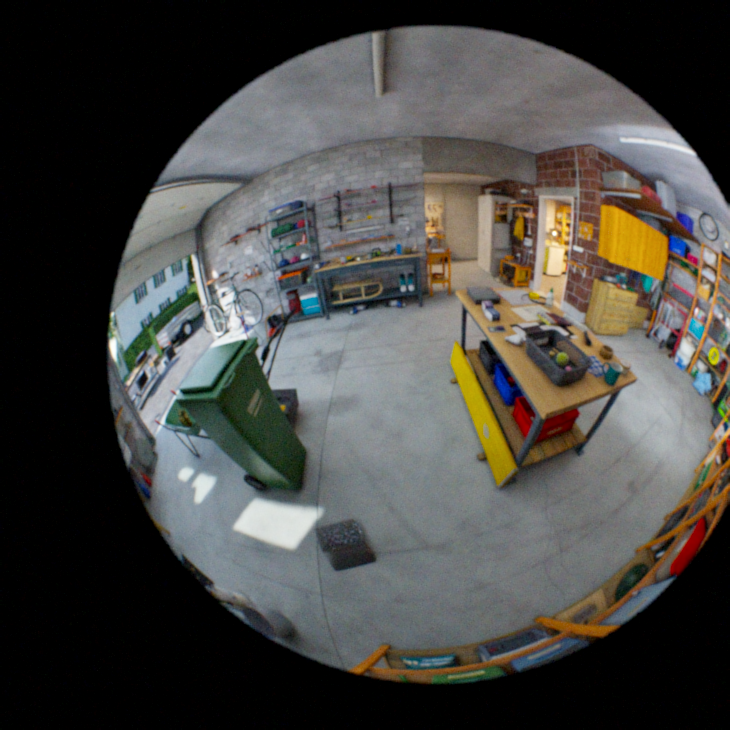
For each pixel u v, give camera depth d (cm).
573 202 239.2
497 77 56.8
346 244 327.0
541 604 46.2
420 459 145.4
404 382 212.6
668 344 237.5
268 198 232.1
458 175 404.1
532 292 179.4
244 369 82.7
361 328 305.4
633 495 88.6
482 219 476.7
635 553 46.4
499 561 80.4
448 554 87.9
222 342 305.6
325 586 58.9
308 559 72.8
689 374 178.7
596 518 87.1
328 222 296.6
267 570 51.9
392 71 51.0
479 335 280.0
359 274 362.5
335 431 163.4
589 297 283.1
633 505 81.6
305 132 128.5
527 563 75.5
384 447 153.4
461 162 273.7
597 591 33.4
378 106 117.1
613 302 240.9
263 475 96.6
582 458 130.4
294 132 115.5
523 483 123.8
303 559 71.6
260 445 84.7
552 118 111.0
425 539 96.7
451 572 77.4
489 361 182.8
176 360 257.8
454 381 208.0
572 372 82.9
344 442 155.2
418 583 71.1
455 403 189.1
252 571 43.9
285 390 163.9
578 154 172.8
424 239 349.6
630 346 252.7
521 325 135.6
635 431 136.2
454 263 624.6
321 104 78.2
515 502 113.1
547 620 29.2
